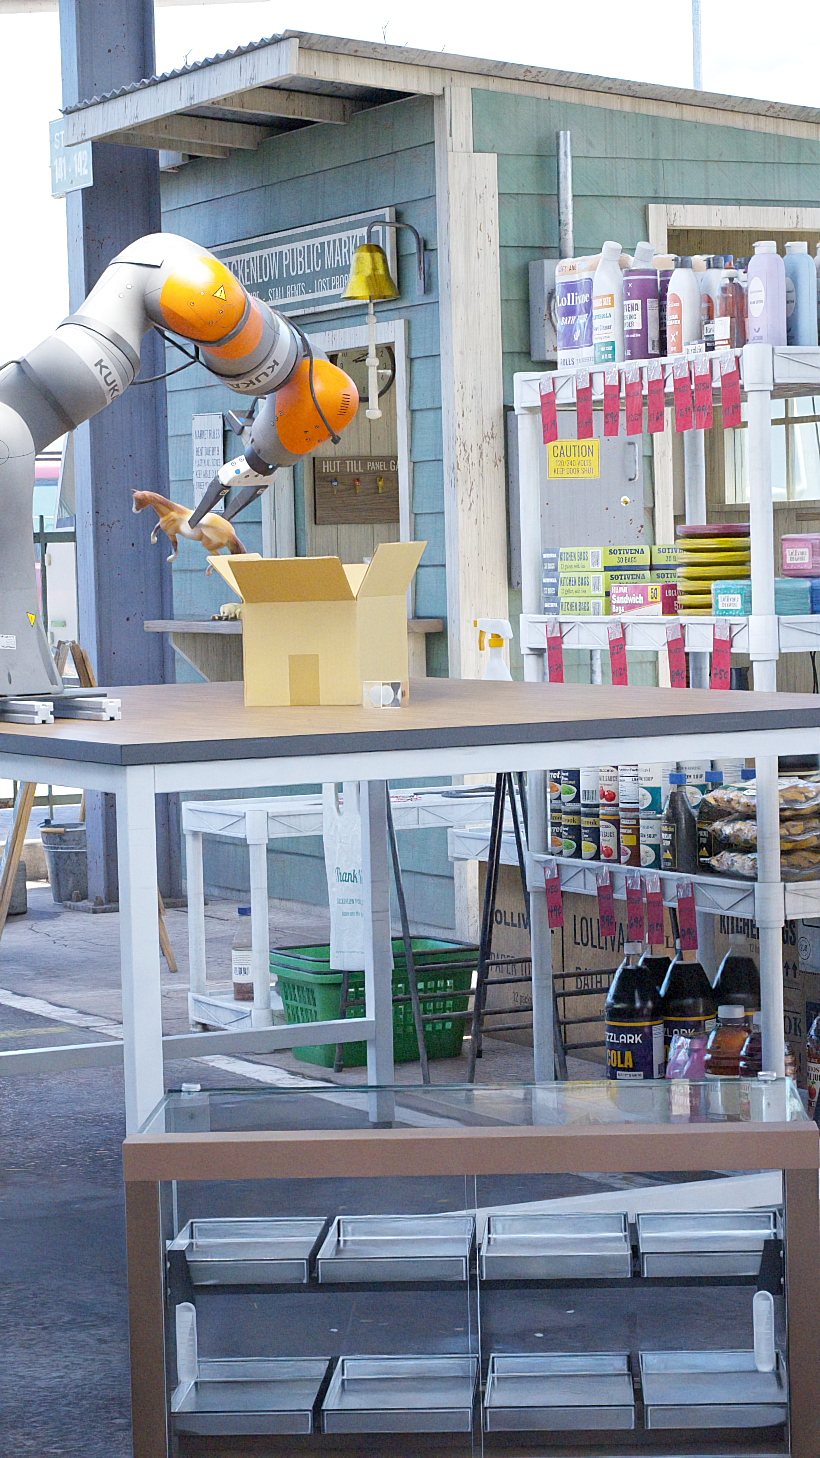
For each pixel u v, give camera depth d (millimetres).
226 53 9575
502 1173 3795
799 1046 6594
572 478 9639
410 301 9841
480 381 9651
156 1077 4405
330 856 7219
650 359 5954
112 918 10720
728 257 6060
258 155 10729
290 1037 6515
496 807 6764
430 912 9920
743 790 5887
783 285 5727
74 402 5176
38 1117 6905
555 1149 3791
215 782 4428
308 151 10402
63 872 11137
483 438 9661
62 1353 4840
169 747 4386
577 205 9789
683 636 5908
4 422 5086
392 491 12340
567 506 9636
